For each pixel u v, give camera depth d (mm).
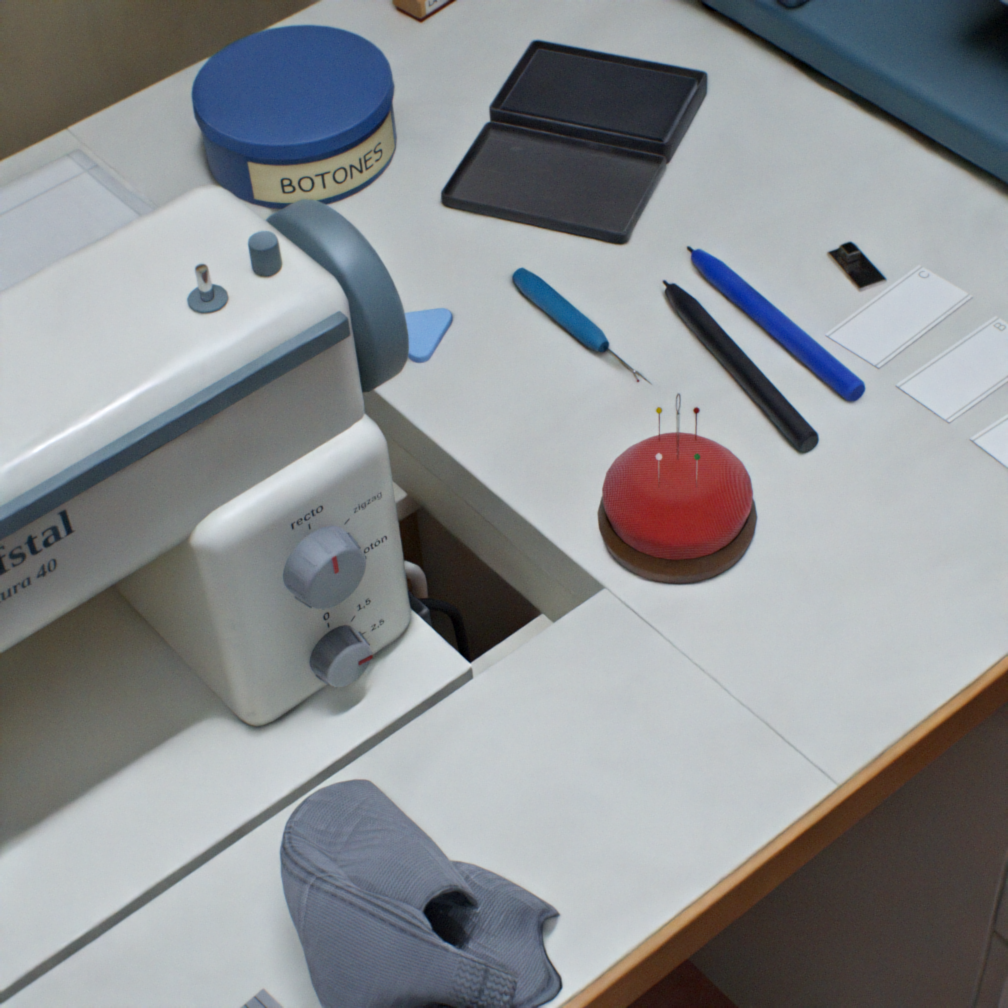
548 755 887
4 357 769
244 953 829
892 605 932
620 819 863
